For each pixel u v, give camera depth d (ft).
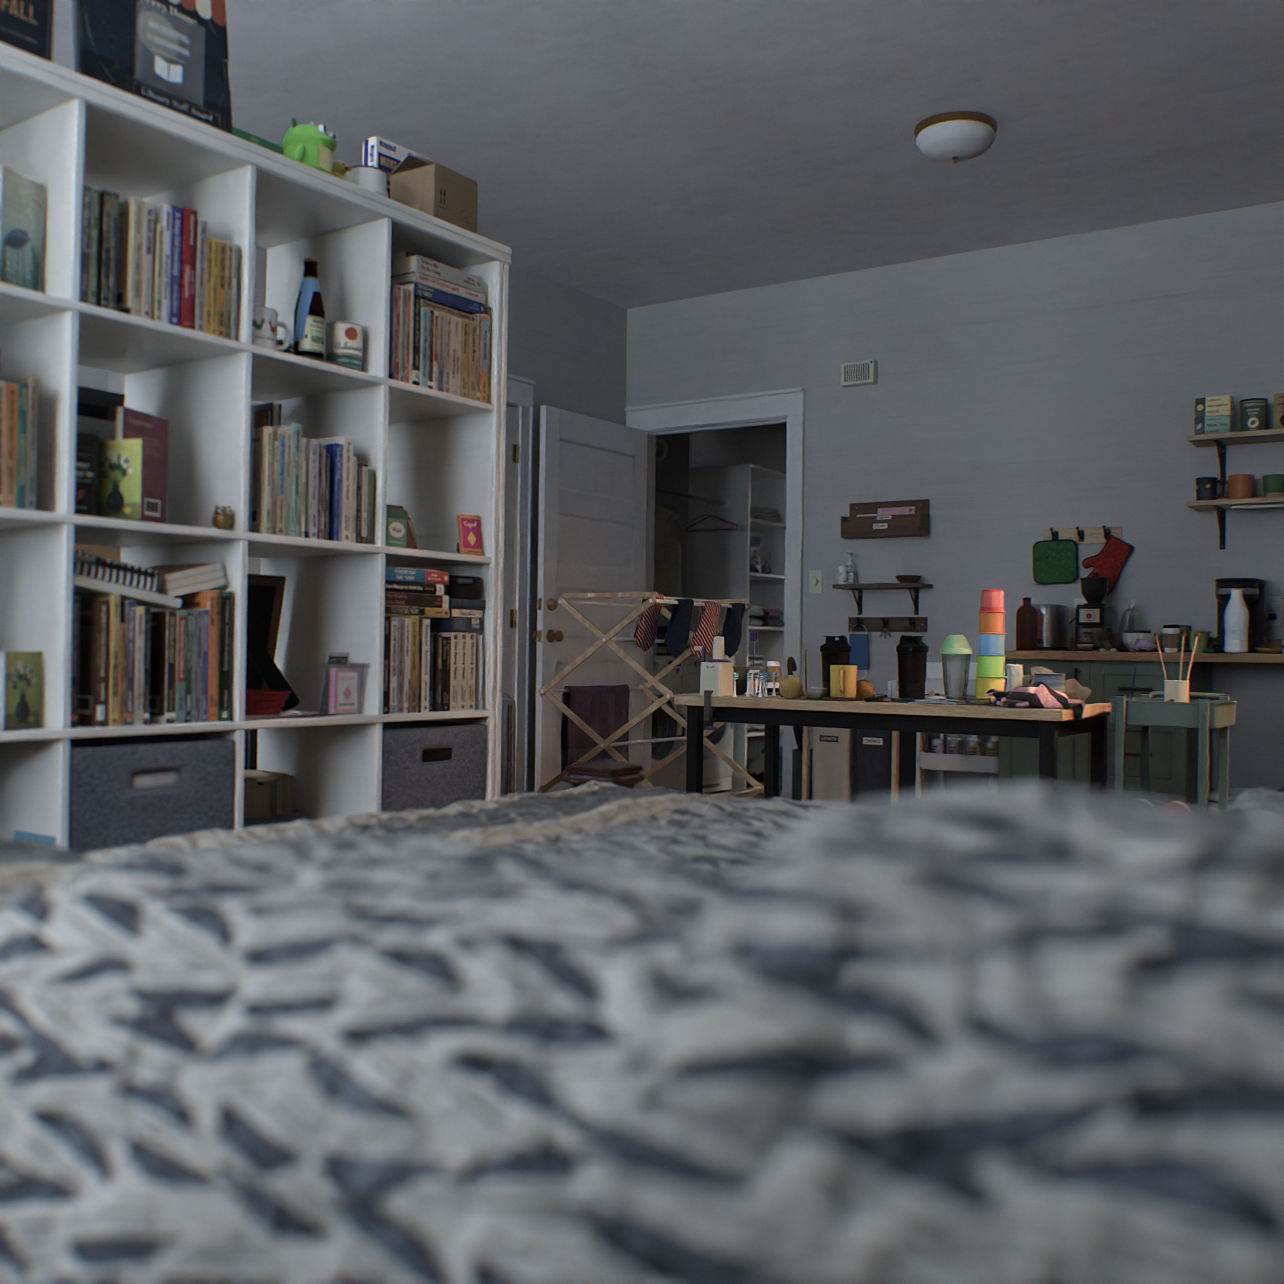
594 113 14.121
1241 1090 1.361
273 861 3.031
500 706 9.687
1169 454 17.182
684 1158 1.557
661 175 15.964
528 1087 2.002
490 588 9.628
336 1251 2.000
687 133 14.639
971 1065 1.522
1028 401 18.287
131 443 7.124
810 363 20.279
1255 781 16.511
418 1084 2.087
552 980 2.184
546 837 5.633
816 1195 1.472
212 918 2.649
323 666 8.970
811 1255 1.424
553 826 5.920
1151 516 17.304
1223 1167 1.304
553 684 14.907
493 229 18.131
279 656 9.236
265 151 7.802
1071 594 17.901
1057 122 14.134
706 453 27.731
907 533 18.960
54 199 6.893
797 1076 1.592
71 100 6.823
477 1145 1.976
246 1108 2.236
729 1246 1.461
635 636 14.802
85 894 2.856
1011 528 18.402
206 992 2.482
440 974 2.262
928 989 1.644
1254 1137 1.316
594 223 17.819
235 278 7.692
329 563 8.951
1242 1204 1.269
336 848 3.145
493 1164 1.941
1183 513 17.069
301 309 8.310
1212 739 16.818
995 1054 1.526
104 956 2.699
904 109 13.881
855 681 12.390
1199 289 16.989
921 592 19.167
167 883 2.859
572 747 15.366
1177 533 17.109
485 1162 1.953
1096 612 16.821
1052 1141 1.419
